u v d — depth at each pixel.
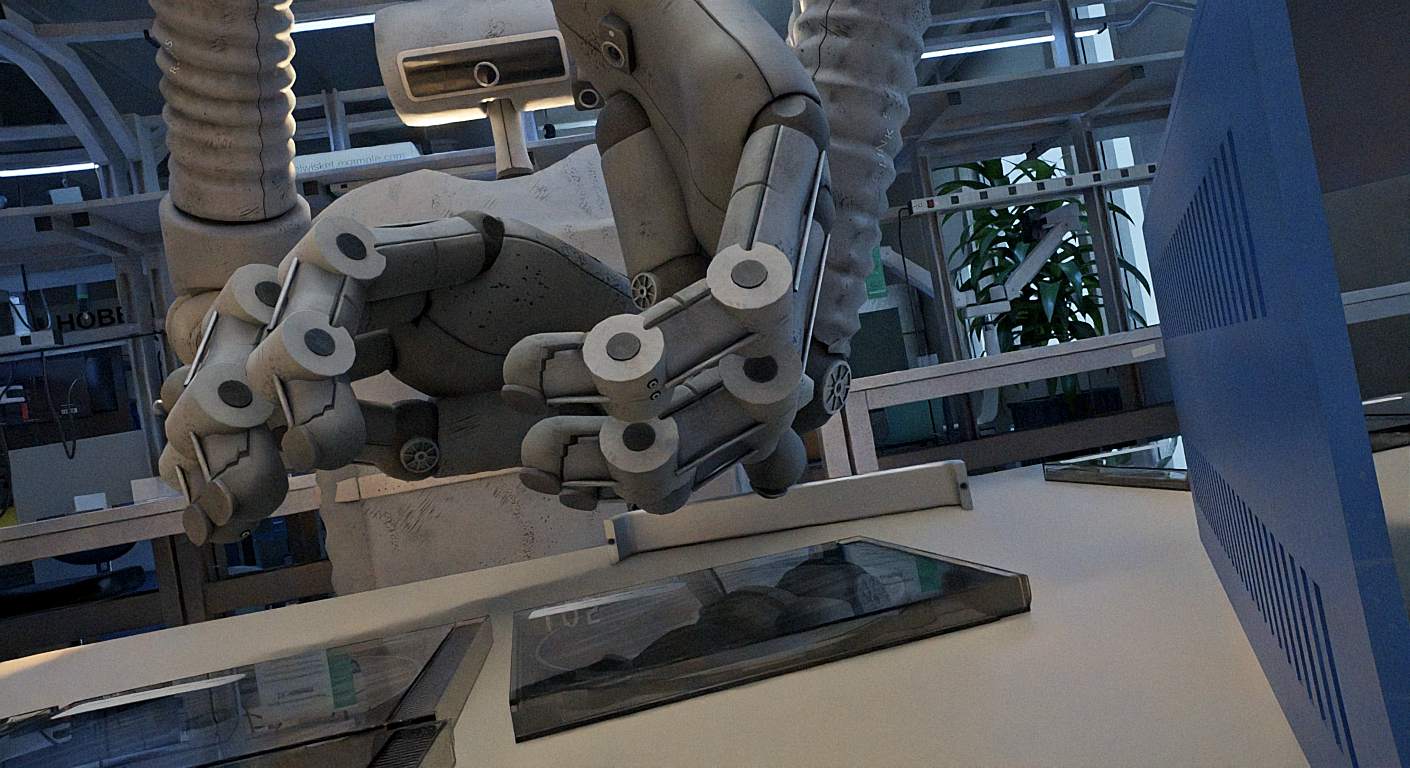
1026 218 3.330
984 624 0.243
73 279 2.988
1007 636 0.229
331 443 0.273
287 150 0.812
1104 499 0.416
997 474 0.593
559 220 0.873
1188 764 0.143
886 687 0.206
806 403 0.527
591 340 0.257
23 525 1.758
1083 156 3.003
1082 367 2.009
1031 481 0.527
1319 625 0.104
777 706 0.206
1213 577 0.250
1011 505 0.447
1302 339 0.084
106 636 4.946
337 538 0.841
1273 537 0.130
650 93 0.364
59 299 7.418
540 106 0.915
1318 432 0.084
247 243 0.808
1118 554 0.299
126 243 2.531
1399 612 0.079
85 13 5.559
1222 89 0.101
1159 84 2.895
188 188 0.784
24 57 2.377
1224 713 0.160
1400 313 2.096
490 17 0.854
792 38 0.745
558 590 0.431
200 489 0.306
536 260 0.376
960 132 3.012
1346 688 0.095
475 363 0.401
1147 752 0.150
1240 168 0.099
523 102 0.900
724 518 0.502
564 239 0.825
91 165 3.117
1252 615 0.176
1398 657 0.080
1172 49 3.834
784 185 0.287
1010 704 0.182
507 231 0.373
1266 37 0.081
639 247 0.379
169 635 0.521
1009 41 3.479
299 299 0.291
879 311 2.964
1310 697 0.122
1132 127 3.336
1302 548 0.105
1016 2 5.318
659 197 0.376
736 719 0.202
